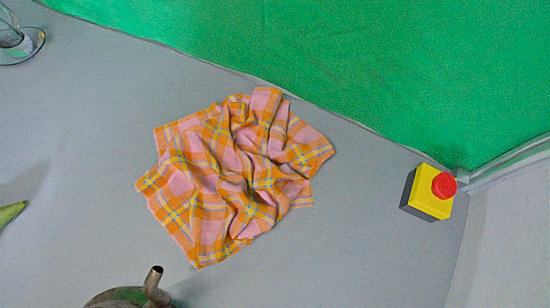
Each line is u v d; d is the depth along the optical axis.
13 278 0.318
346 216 0.393
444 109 0.330
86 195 0.380
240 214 0.350
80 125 0.428
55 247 0.340
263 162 0.375
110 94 0.457
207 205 0.384
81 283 0.324
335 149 0.435
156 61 0.491
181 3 0.373
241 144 0.428
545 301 0.280
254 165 0.414
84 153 0.408
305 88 0.439
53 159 0.399
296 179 0.389
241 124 0.413
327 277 0.357
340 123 0.455
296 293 0.347
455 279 0.461
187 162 0.385
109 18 0.505
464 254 0.473
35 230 0.347
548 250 0.299
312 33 0.330
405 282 0.356
